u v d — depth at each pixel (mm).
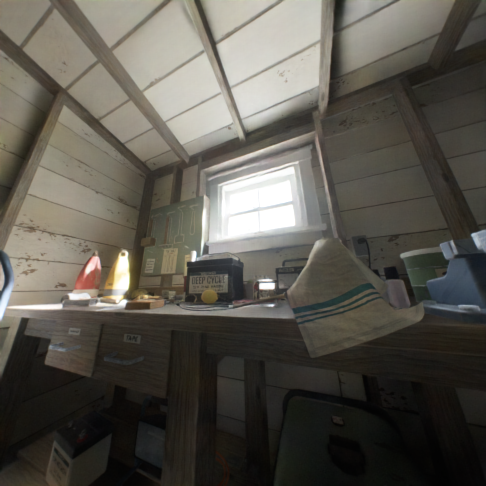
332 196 928
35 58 969
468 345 210
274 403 853
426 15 787
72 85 1084
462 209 705
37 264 945
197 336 388
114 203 1391
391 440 461
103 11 808
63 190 1093
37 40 903
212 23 830
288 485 364
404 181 891
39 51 942
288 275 698
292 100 1112
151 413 941
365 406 613
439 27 817
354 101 1077
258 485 584
